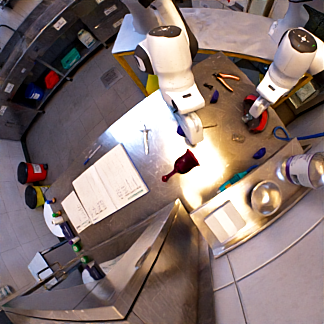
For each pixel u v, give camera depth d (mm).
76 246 761
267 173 310
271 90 308
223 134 603
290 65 215
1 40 916
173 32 225
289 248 183
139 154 687
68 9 907
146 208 683
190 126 358
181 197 647
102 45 1749
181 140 644
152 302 134
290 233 211
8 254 1053
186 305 175
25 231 1424
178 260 256
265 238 256
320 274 100
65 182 796
